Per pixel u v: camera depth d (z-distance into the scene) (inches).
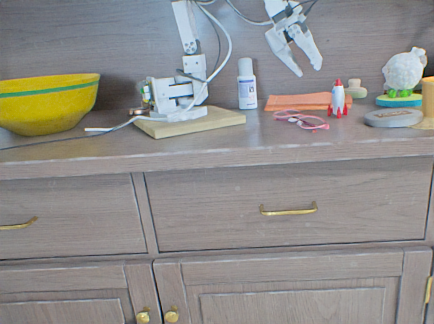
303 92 38.55
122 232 26.48
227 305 27.86
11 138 29.49
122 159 22.66
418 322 27.98
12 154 24.64
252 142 23.16
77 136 28.44
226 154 22.38
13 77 38.63
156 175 24.70
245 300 27.64
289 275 26.57
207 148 22.60
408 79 29.14
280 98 35.01
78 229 26.47
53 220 26.23
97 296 28.11
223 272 26.60
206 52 37.23
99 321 28.76
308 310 27.87
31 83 34.03
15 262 27.72
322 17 35.74
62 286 27.42
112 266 26.64
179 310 28.06
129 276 26.93
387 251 25.83
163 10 35.82
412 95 31.03
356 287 27.23
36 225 26.42
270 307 27.84
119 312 28.37
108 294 28.01
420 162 23.92
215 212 25.68
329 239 26.32
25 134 29.35
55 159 22.85
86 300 28.04
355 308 27.69
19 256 27.50
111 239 26.73
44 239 26.87
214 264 26.35
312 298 27.42
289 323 28.40
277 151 22.23
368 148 22.03
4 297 28.35
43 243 27.00
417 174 24.25
